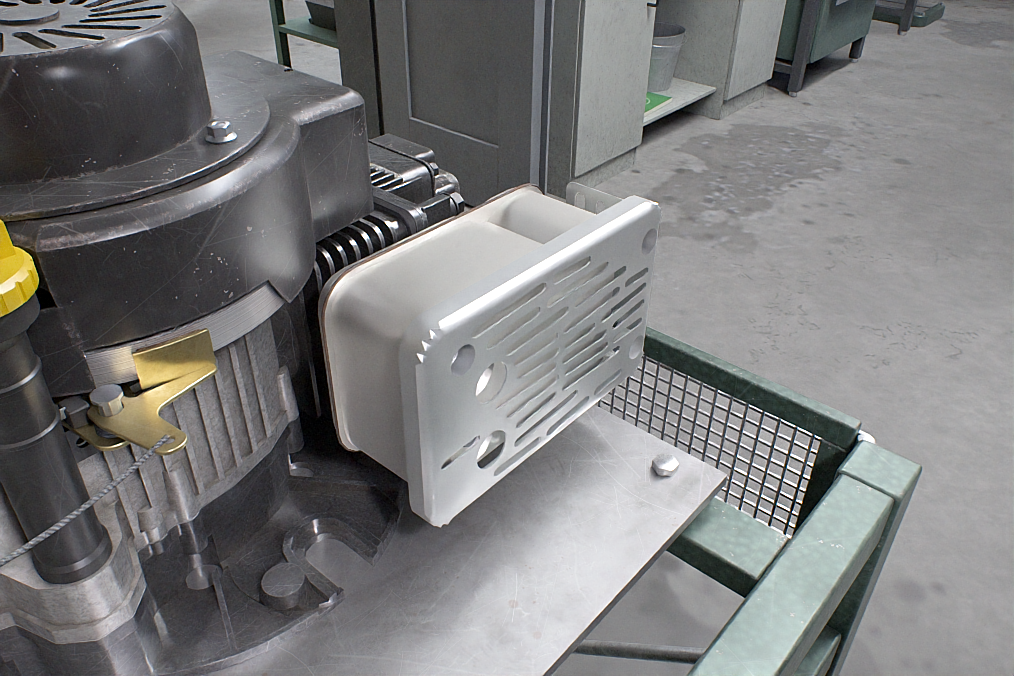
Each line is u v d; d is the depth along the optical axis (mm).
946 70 3498
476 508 454
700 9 2847
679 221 2318
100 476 339
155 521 366
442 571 418
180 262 295
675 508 455
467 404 361
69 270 275
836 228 2296
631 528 443
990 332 1883
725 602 1269
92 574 318
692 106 3027
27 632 334
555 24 2188
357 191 405
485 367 361
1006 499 1454
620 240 411
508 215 428
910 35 3945
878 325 1901
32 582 315
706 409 1648
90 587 318
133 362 306
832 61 3587
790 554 455
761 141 2815
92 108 287
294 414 438
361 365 369
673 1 2900
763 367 1764
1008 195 2485
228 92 371
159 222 284
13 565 321
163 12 320
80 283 279
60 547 306
